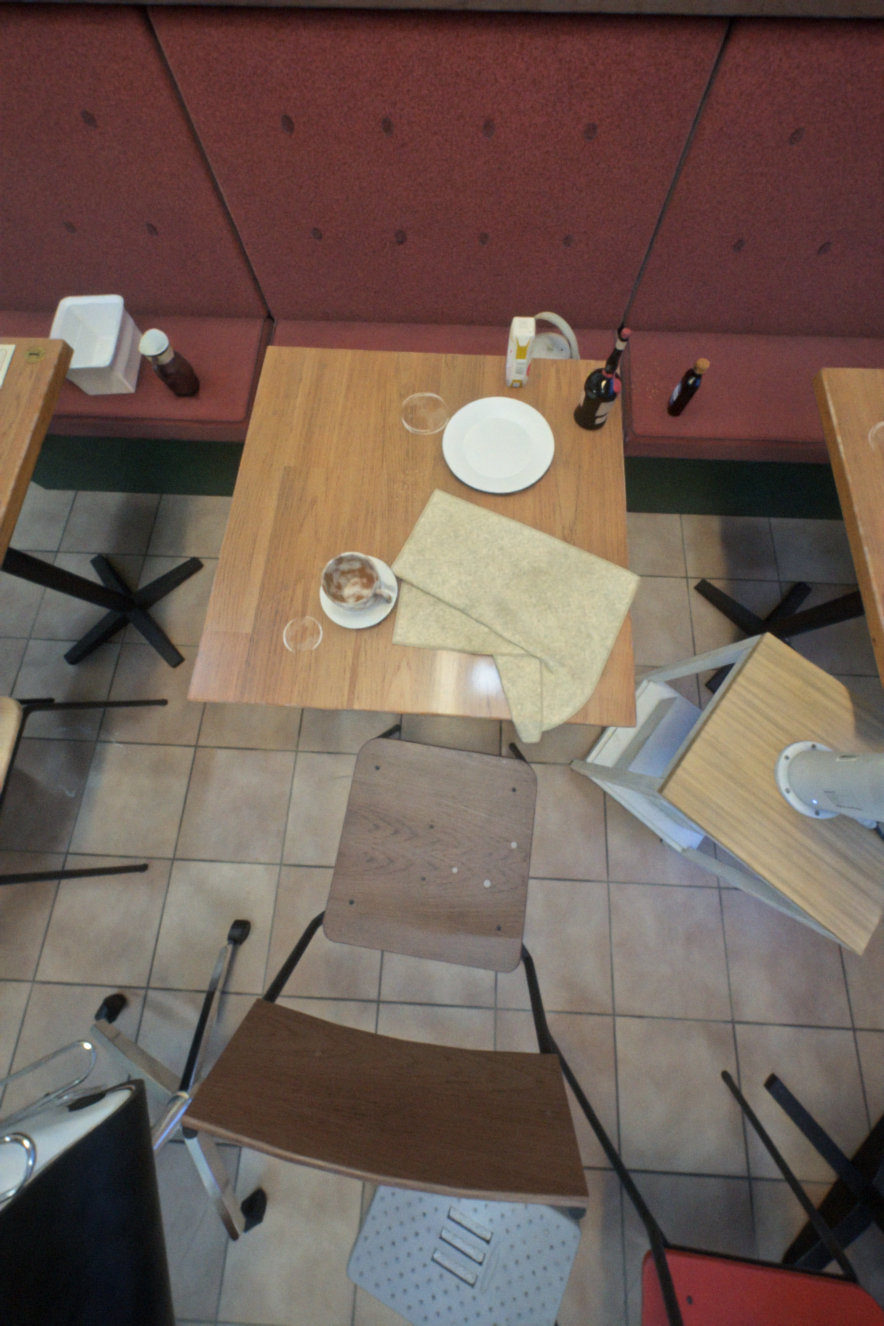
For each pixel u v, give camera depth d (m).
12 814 1.279
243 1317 0.988
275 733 1.339
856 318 1.126
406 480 0.722
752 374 1.142
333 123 0.829
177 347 1.175
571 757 1.316
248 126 0.838
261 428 0.751
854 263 1.009
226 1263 1.012
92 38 0.744
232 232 1.013
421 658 0.640
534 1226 0.906
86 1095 0.743
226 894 1.220
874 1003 1.144
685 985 1.157
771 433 1.092
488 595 0.649
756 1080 1.101
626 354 1.169
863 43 0.712
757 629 1.359
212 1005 1.051
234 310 1.182
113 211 0.980
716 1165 1.056
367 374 0.782
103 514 1.548
